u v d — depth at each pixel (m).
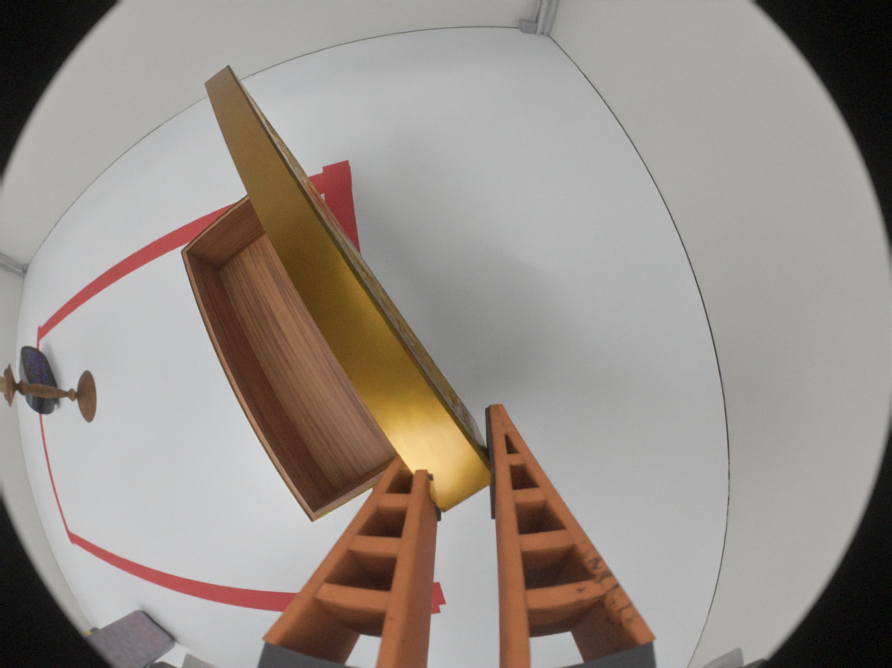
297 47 0.258
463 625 0.179
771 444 0.143
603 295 0.220
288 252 0.076
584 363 0.212
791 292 0.118
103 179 0.258
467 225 0.229
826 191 0.058
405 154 0.240
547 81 0.260
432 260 0.224
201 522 0.191
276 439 0.169
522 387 0.210
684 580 0.177
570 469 0.200
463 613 0.181
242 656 0.162
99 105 0.148
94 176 0.253
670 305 0.219
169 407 0.206
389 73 0.261
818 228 0.077
